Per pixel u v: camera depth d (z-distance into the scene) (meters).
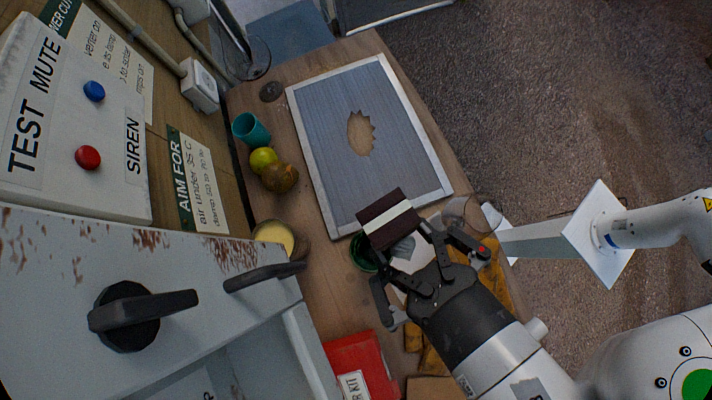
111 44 0.281
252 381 0.249
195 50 0.591
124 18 0.301
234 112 0.675
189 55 0.549
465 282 0.226
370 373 0.407
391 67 0.658
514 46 1.676
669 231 0.322
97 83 0.181
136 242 0.100
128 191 0.197
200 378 0.205
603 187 0.556
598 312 1.156
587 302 1.183
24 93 0.112
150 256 0.105
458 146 1.517
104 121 0.189
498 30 1.736
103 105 0.192
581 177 1.375
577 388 0.123
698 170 1.254
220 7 1.176
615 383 0.086
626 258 0.501
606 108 1.476
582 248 0.526
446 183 0.546
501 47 1.688
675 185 1.262
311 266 0.544
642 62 1.545
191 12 0.549
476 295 0.193
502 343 0.156
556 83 1.563
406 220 0.228
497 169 1.454
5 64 0.098
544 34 1.693
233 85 0.777
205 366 0.220
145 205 0.213
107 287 0.073
